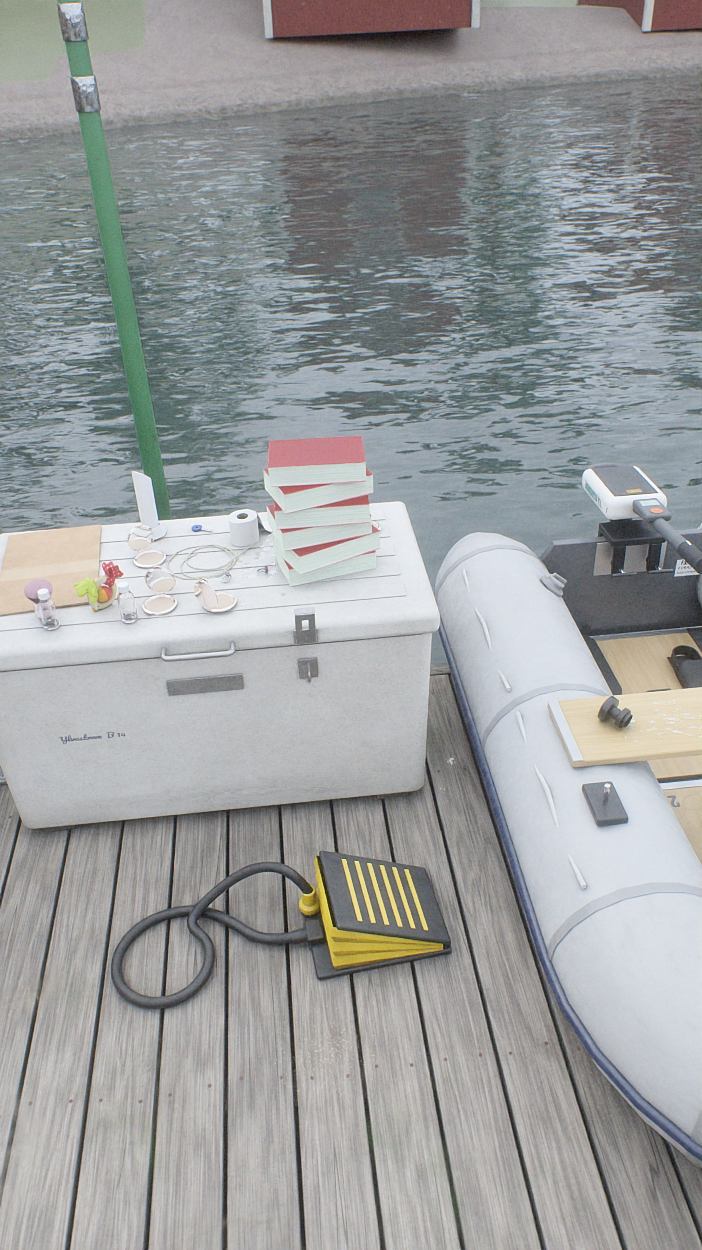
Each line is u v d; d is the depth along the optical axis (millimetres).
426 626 1973
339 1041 1791
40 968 1948
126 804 2205
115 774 2146
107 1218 1551
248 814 2280
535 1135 1634
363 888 1928
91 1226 1542
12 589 2077
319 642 1975
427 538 4238
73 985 1912
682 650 2675
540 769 1929
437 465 4846
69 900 2088
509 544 2625
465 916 2015
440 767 2387
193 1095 1715
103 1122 1681
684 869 1691
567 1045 1766
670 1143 1615
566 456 4873
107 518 4513
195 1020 1838
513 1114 1667
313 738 2142
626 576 2573
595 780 1854
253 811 2288
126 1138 1656
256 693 2048
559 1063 1738
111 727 2064
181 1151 1635
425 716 2149
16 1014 1863
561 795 1854
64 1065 1772
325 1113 1679
